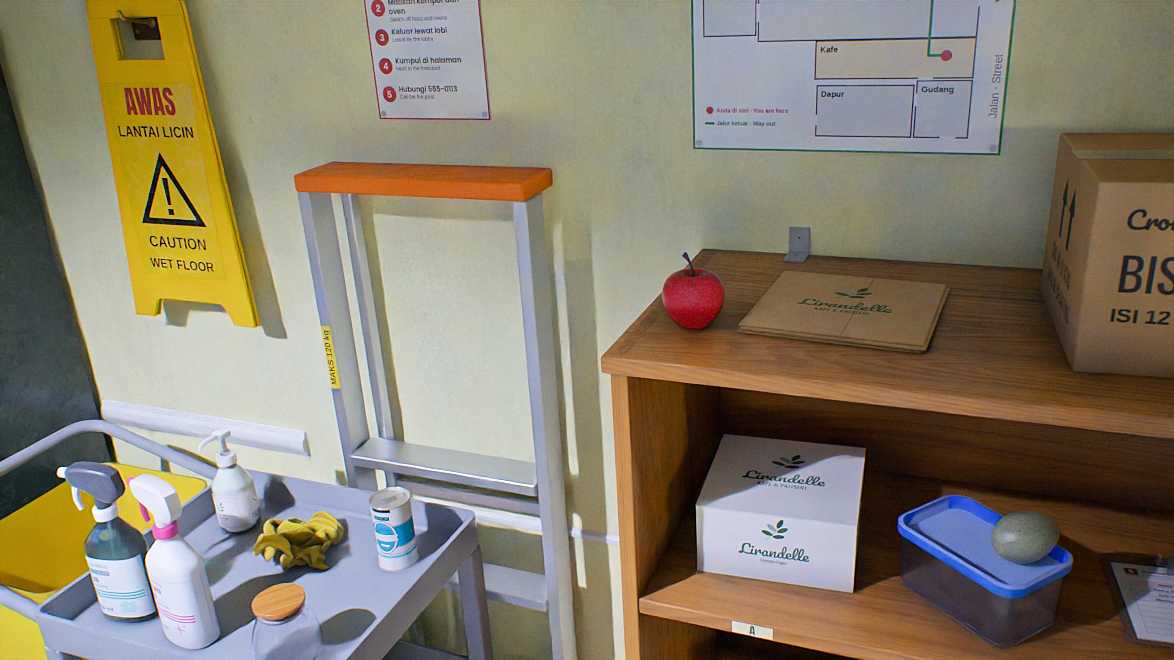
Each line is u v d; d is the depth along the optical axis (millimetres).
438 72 1521
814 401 1471
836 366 1028
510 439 1745
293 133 1677
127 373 2082
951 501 1229
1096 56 1174
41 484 2022
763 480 1272
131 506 1931
